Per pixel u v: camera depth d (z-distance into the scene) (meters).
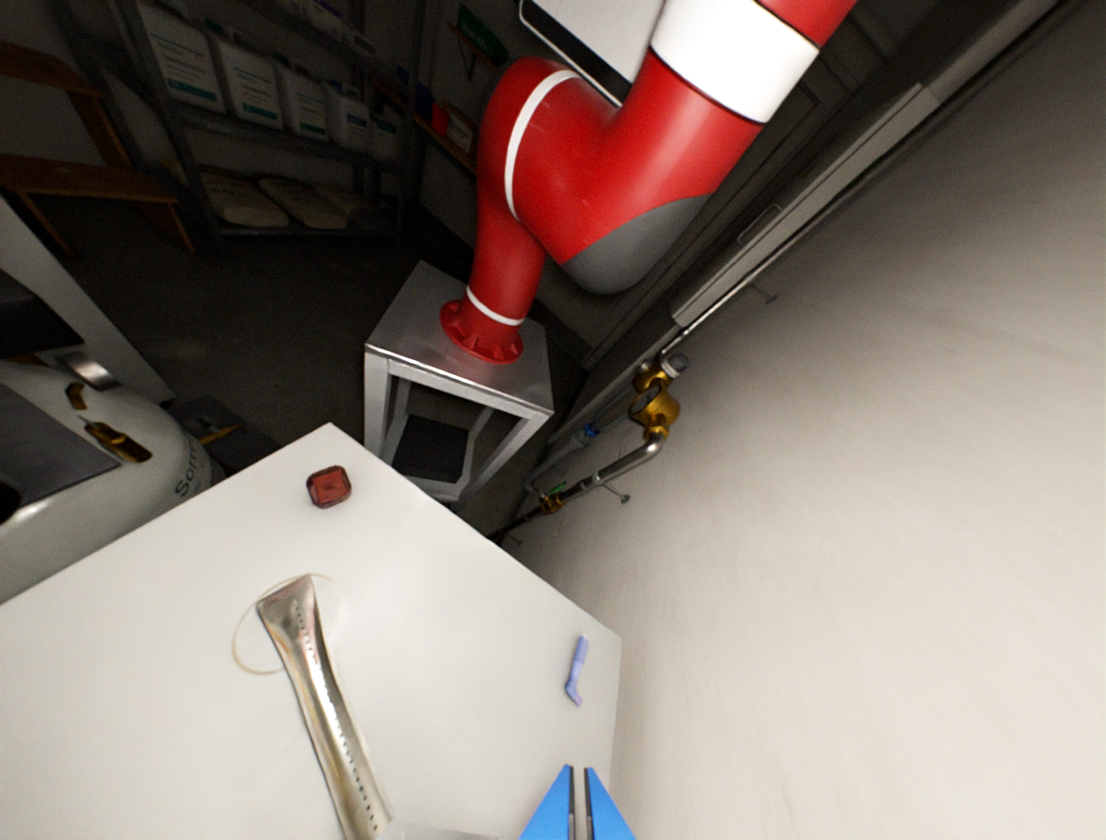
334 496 0.217
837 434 0.293
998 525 0.171
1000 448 0.191
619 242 0.234
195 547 0.172
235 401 0.961
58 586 0.140
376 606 0.204
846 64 1.207
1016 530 0.165
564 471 1.082
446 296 0.574
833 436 0.296
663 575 0.359
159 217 1.103
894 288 0.357
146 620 0.148
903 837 0.134
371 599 0.205
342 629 0.187
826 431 0.306
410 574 0.227
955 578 0.172
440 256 2.427
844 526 0.236
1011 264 0.261
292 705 0.159
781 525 0.279
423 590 0.226
